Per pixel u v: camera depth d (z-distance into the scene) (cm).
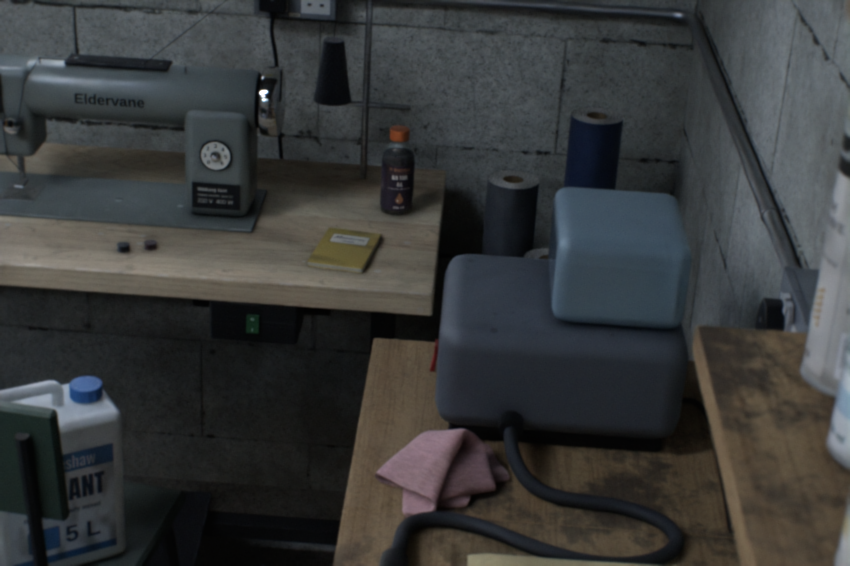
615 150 262.1
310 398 311.7
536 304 199.6
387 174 259.0
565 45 277.4
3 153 253.7
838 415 96.6
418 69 280.7
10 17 280.8
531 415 196.4
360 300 236.3
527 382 194.3
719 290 231.1
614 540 181.7
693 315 255.1
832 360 104.0
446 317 197.1
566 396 194.9
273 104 246.2
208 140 249.4
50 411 183.5
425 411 206.7
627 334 193.5
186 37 280.6
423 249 250.0
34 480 188.1
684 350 193.1
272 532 285.9
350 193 270.1
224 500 315.6
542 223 292.3
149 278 236.7
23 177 261.2
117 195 262.2
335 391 310.7
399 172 258.2
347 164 282.8
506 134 285.2
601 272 190.5
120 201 259.9
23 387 208.3
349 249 246.0
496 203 264.4
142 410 315.1
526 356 192.8
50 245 243.8
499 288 203.4
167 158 280.8
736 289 217.1
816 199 170.7
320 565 297.1
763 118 205.2
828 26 171.1
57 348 310.0
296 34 279.2
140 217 254.3
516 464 188.9
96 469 212.8
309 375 309.5
